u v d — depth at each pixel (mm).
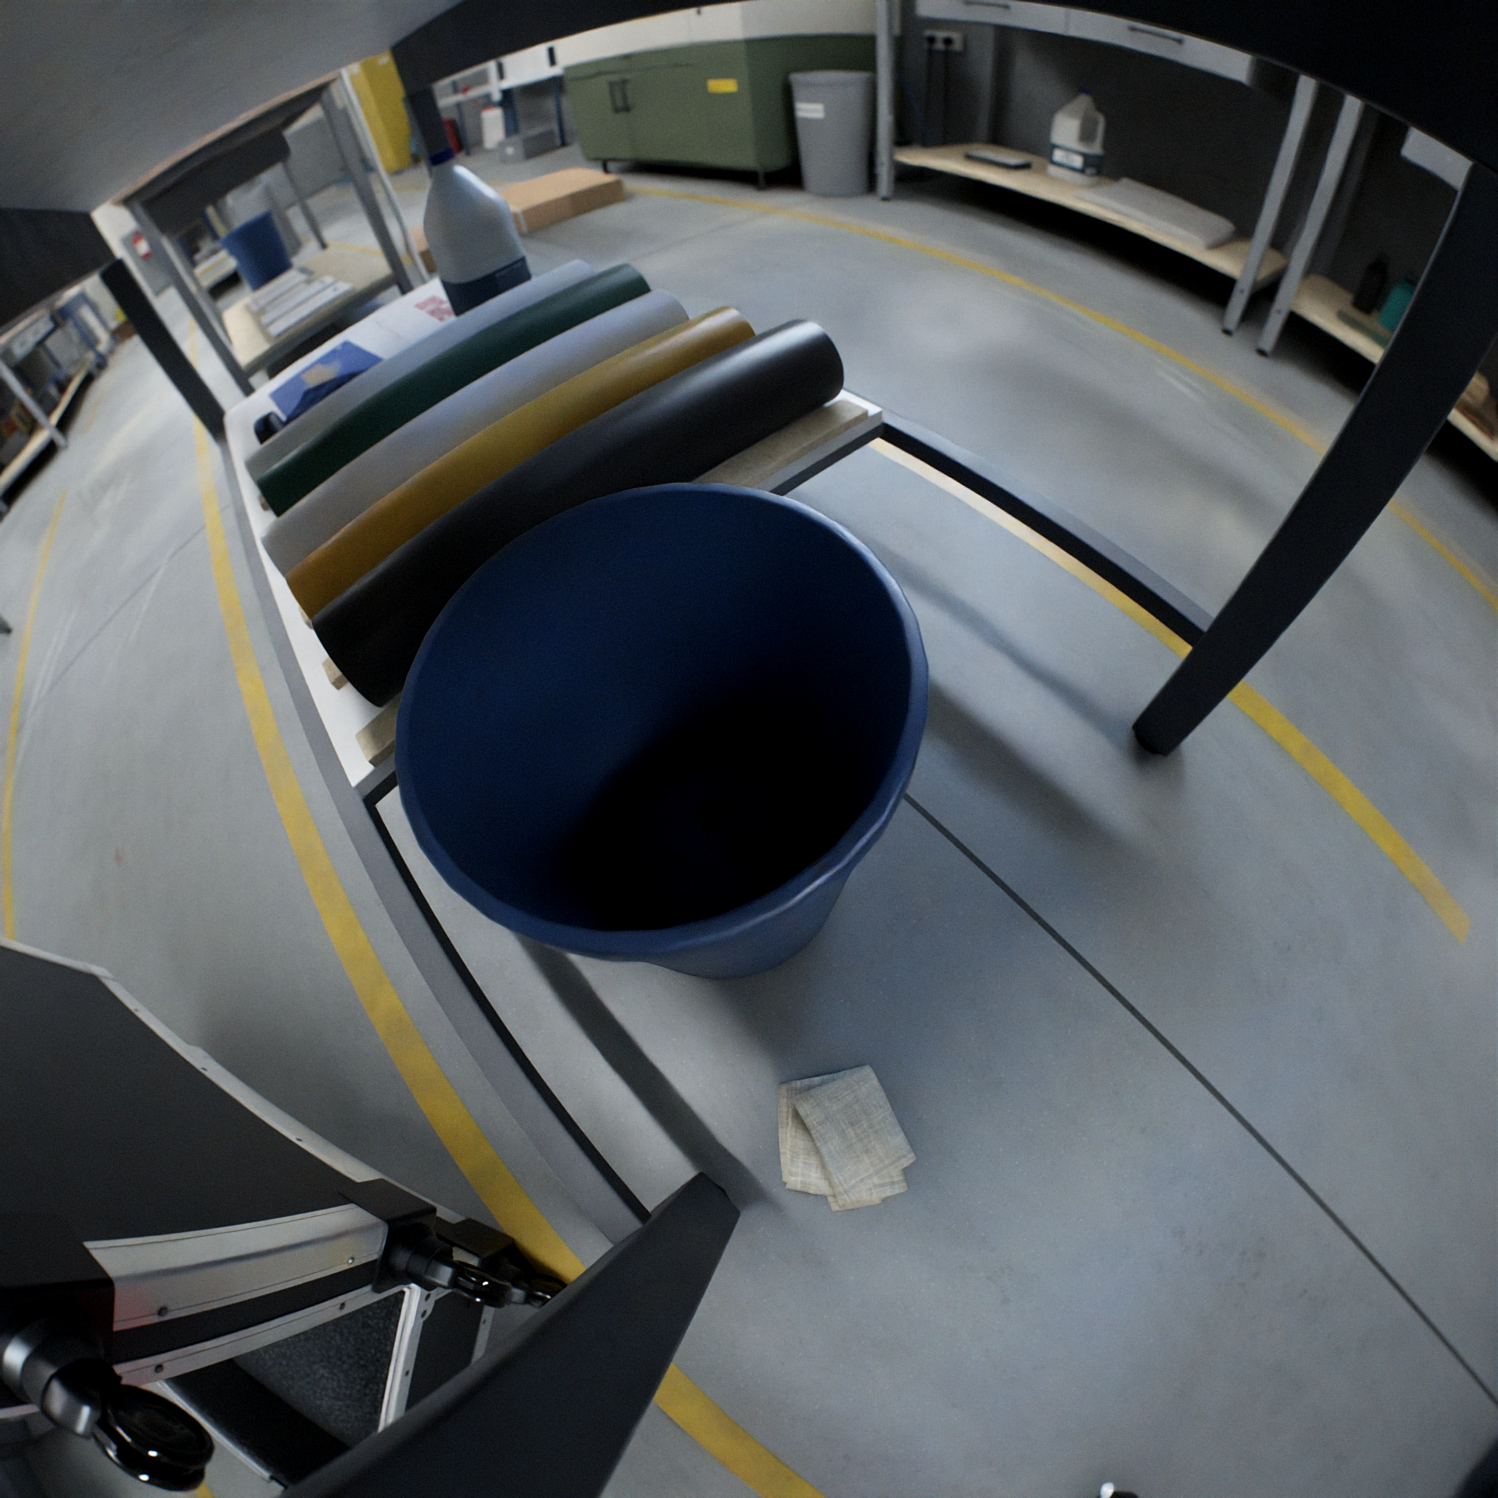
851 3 1201
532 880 441
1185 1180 478
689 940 280
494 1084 420
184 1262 165
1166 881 624
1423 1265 336
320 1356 388
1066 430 976
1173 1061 538
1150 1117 516
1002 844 667
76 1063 267
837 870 289
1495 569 779
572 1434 134
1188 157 1184
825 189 1681
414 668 368
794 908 288
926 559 854
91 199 411
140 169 468
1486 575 773
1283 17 106
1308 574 385
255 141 882
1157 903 615
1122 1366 394
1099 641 771
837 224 1539
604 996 637
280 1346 388
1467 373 178
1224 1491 270
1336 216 916
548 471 521
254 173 959
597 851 648
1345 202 857
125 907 733
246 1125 359
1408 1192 392
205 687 918
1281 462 929
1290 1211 431
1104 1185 494
